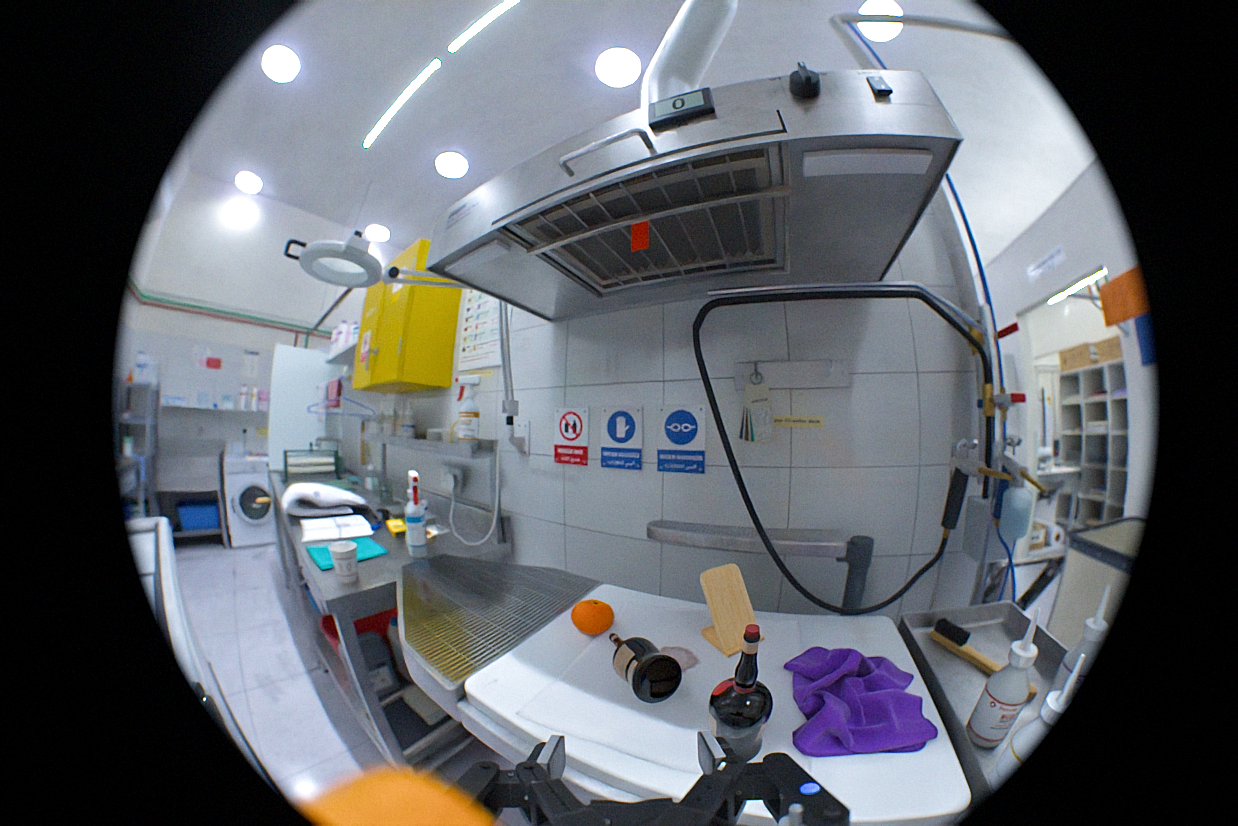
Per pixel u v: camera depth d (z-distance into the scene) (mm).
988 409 370
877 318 562
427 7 764
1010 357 1388
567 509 865
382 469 1323
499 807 60
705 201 390
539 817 54
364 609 491
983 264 2913
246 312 1772
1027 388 1241
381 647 737
